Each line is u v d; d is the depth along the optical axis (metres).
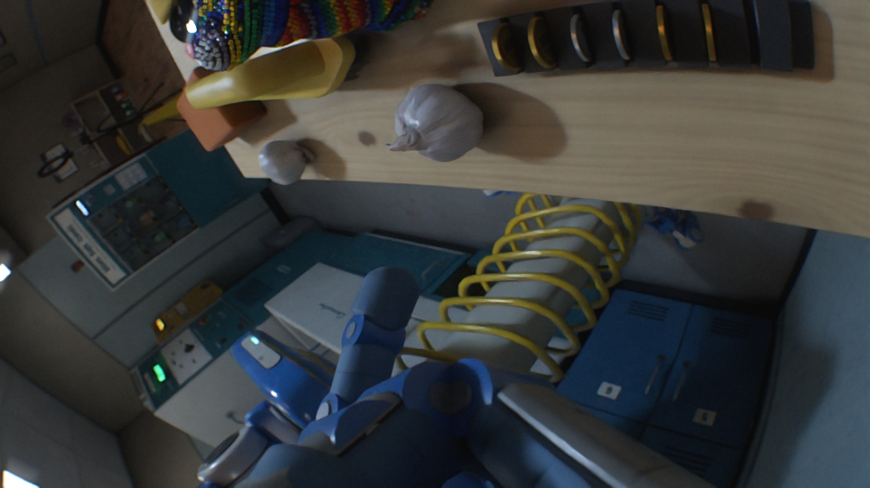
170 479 1.702
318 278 1.919
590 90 0.155
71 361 1.883
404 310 0.125
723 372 0.852
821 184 0.107
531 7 0.139
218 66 0.122
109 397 2.107
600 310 1.332
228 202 2.429
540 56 0.130
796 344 0.630
